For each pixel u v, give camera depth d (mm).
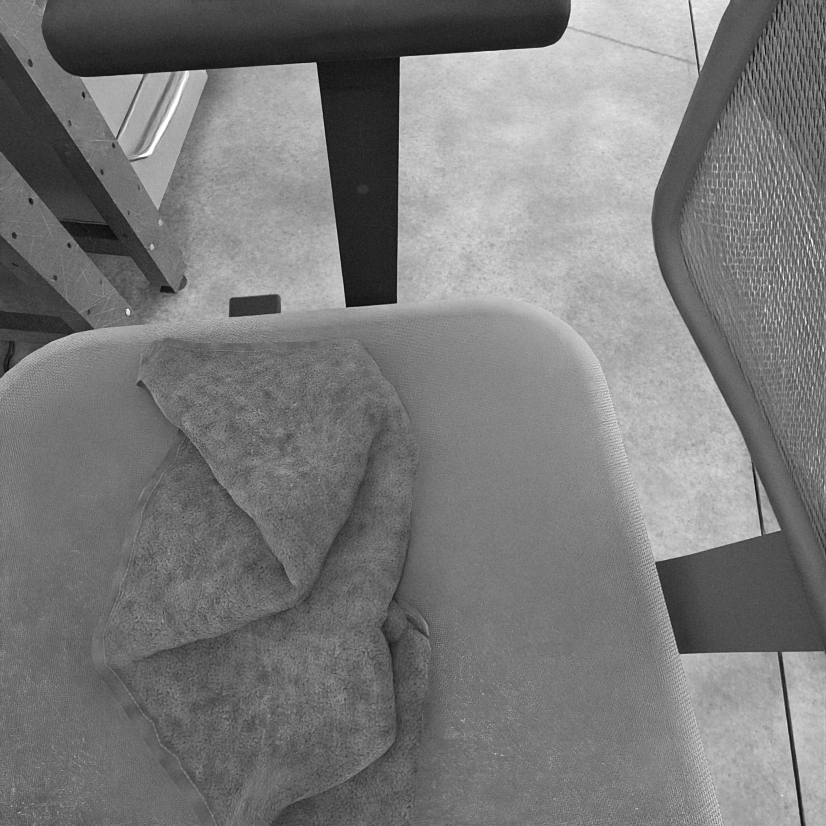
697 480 873
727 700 752
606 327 983
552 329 411
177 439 374
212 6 240
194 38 243
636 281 1022
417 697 305
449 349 404
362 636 294
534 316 417
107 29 238
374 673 289
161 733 307
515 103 1206
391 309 424
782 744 732
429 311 419
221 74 1241
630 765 302
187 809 297
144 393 390
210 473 359
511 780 302
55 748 307
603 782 299
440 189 1109
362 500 353
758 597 332
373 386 366
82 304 735
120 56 246
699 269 315
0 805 295
